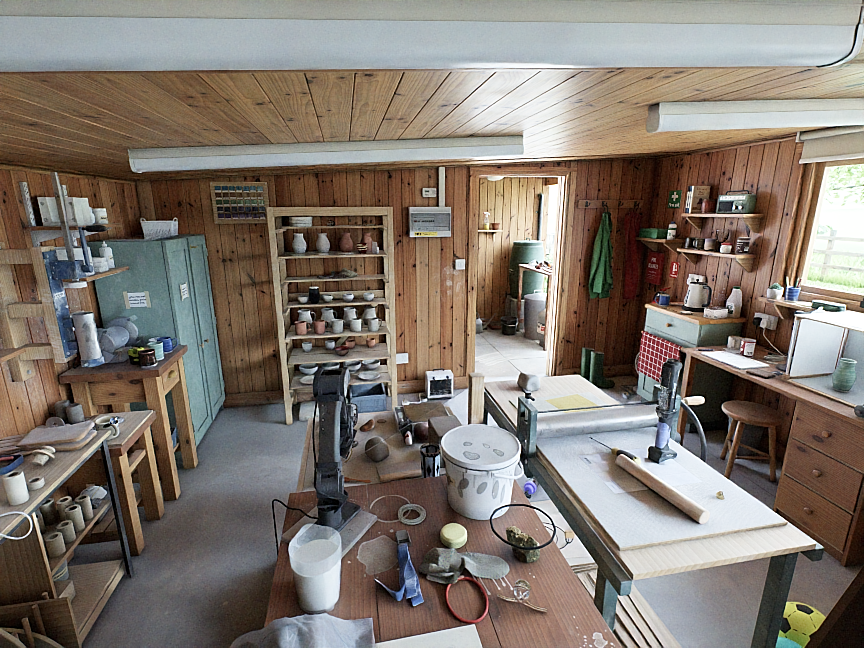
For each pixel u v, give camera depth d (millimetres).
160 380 2501
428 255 3893
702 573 2101
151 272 2742
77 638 1606
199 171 3007
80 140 1634
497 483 1209
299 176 3539
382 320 3957
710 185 3491
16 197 2116
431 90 1208
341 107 1349
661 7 699
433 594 1002
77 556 2218
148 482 2411
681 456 1493
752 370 2594
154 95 1098
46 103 1114
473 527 1212
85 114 1250
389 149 2086
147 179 3307
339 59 638
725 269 3391
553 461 1467
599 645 884
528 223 6480
